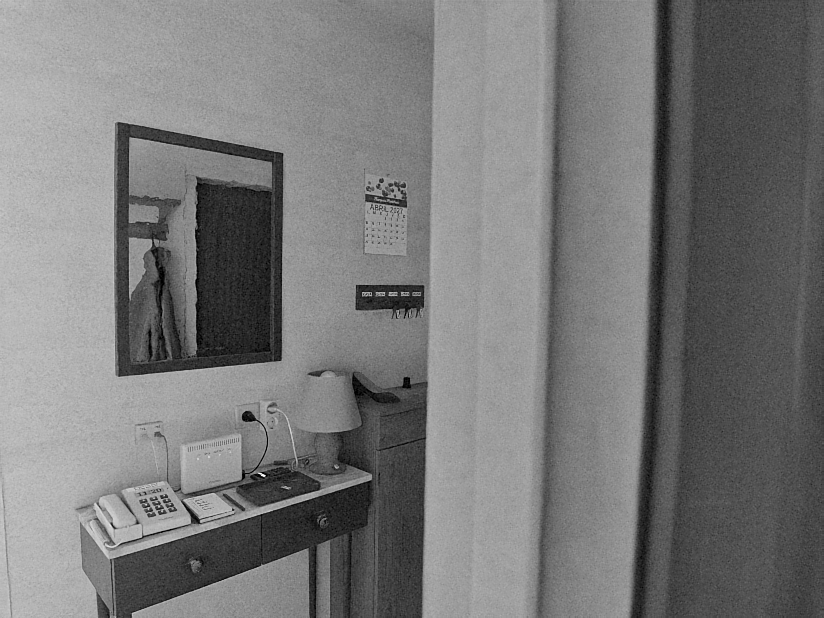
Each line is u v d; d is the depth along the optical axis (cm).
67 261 143.4
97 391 150.3
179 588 136.7
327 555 211.1
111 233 150.8
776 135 14.9
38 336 139.4
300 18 189.7
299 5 189.1
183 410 168.2
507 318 21.4
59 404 143.6
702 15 16.7
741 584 15.9
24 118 134.2
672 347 18.7
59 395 143.6
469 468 24.4
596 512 20.0
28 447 138.8
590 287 20.0
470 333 24.1
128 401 156.4
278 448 193.2
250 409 183.6
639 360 18.8
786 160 14.7
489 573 22.3
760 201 15.4
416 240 236.5
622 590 19.3
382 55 217.3
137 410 158.3
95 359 149.6
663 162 18.9
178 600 169.4
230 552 146.5
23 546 138.6
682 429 17.7
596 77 19.6
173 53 159.7
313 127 196.3
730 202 16.2
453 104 24.5
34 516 140.2
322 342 204.4
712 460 16.7
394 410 191.3
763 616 15.3
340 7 201.5
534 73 20.2
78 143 143.4
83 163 144.6
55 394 142.9
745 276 15.8
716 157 16.5
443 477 25.5
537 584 21.7
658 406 19.1
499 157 21.4
